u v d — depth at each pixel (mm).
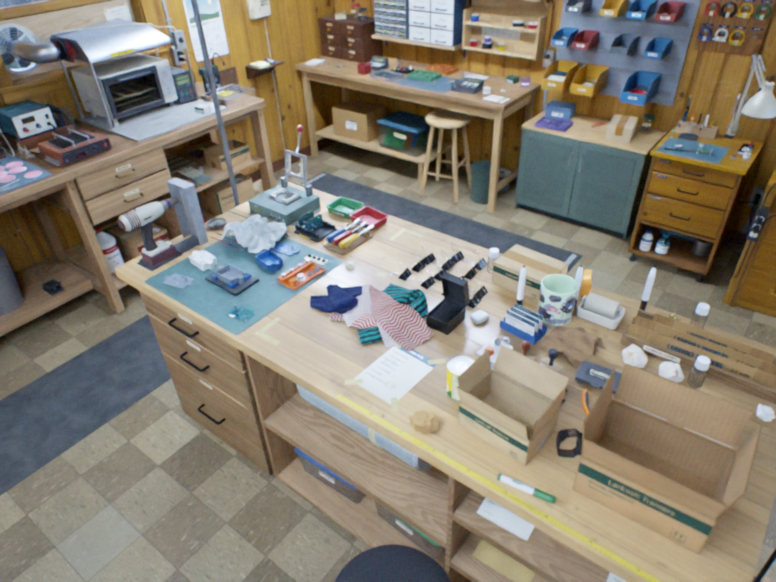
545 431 1386
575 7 3487
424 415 1456
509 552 1499
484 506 1594
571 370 1623
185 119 3363
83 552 2190
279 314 1873
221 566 2126
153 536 2232
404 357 1688
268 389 2056
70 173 2850
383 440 1740
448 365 1513
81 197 3005
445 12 4049
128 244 3497
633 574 1158
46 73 3306
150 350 3100
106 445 2597
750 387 1516
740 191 3239
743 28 3173
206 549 2181
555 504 1287
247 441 2246
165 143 3205
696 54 3383
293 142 4963
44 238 3542
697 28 3317
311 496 2215
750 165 3023
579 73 3703
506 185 4451
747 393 1531
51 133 3143
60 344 3173
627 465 1138
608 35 3610
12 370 3017
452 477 1490
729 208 3113
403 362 1671
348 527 2105
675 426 1297
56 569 2140
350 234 2200
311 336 1779
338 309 1858
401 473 1895
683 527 1172
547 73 3790
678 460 1342
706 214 3201
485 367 1482
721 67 3341
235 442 2338
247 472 2454
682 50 3406
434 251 2147
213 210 3938
